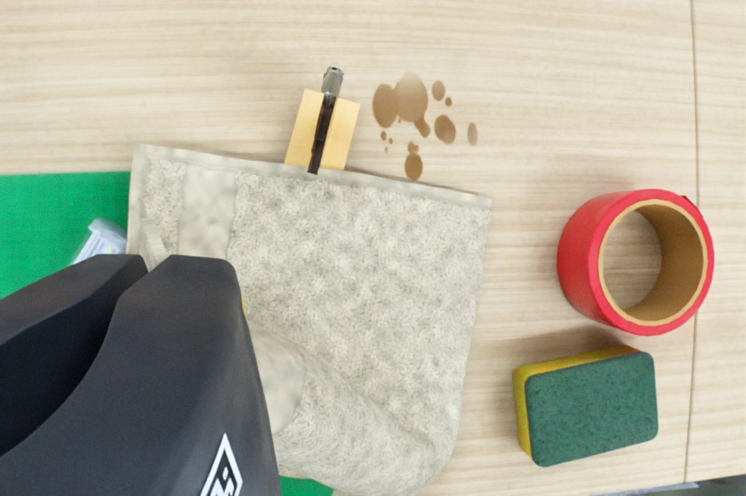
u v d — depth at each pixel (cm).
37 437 8.3
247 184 35.2
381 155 37.2
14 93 34.5
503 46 37.7
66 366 11.9
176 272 13.1
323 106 27.1
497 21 37.5
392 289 35.8
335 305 35.2
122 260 13.8
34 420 11.4
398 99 37.1
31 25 34.3
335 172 35.2
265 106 36.3
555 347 39.3
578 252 35.5
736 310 40.7
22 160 34.8
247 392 11.7
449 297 36.5
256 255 35.2
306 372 23.6
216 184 34.8
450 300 36.5
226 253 35.2
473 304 37.3
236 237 35.3
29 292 12.2
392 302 35.7
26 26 34.3
